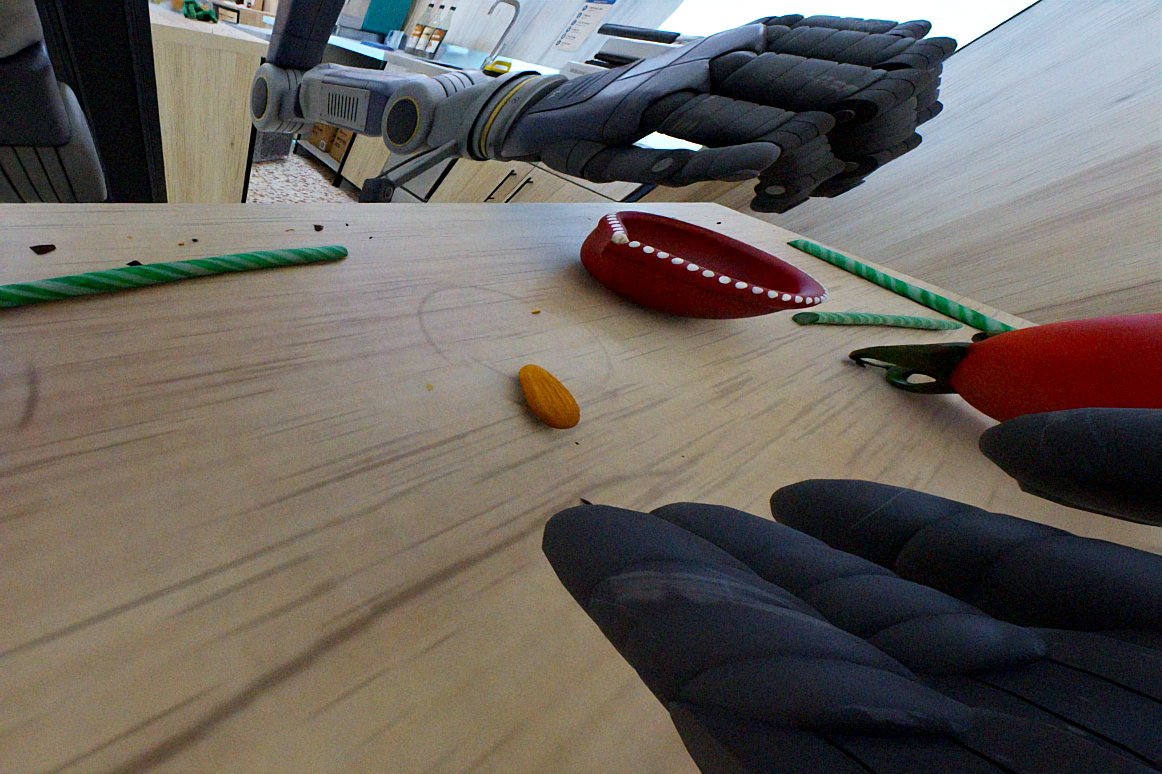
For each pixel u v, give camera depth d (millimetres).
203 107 1043
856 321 154
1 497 55
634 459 81
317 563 55
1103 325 92
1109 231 773
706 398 103
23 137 187
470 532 63
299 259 114
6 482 56
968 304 215
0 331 78
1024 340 100
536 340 110
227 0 3912
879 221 1004
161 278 95
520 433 81
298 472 66
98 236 111
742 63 132
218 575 52
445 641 51
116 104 388
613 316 129
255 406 75
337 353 91
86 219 117
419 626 52
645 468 80
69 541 52
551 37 1589
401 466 70
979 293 908
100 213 122
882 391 122
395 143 298
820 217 1087
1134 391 83
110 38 339
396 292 117
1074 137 781
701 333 131
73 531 53
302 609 51
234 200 1401
